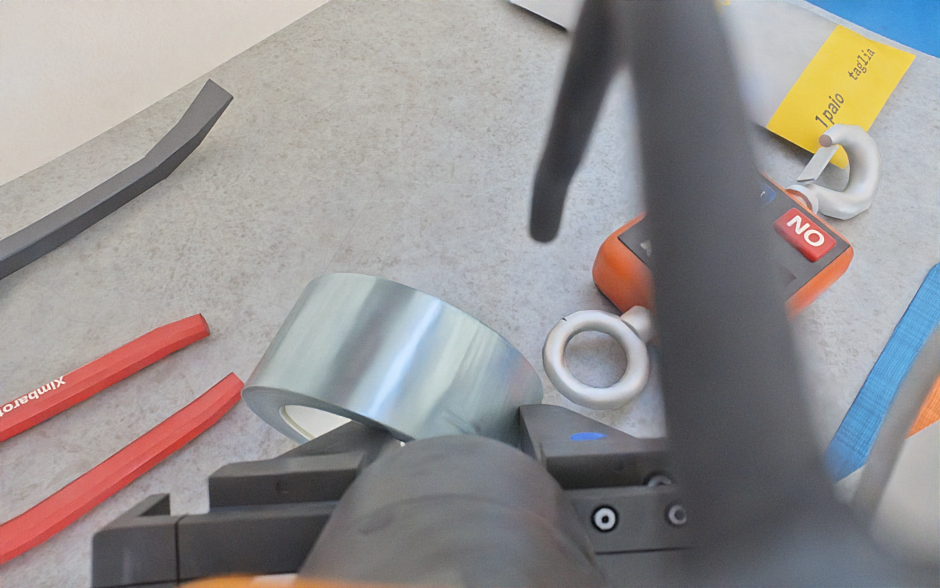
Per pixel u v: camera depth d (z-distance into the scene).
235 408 0.307
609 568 0.136
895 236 0.374
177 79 0.466
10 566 0.271
